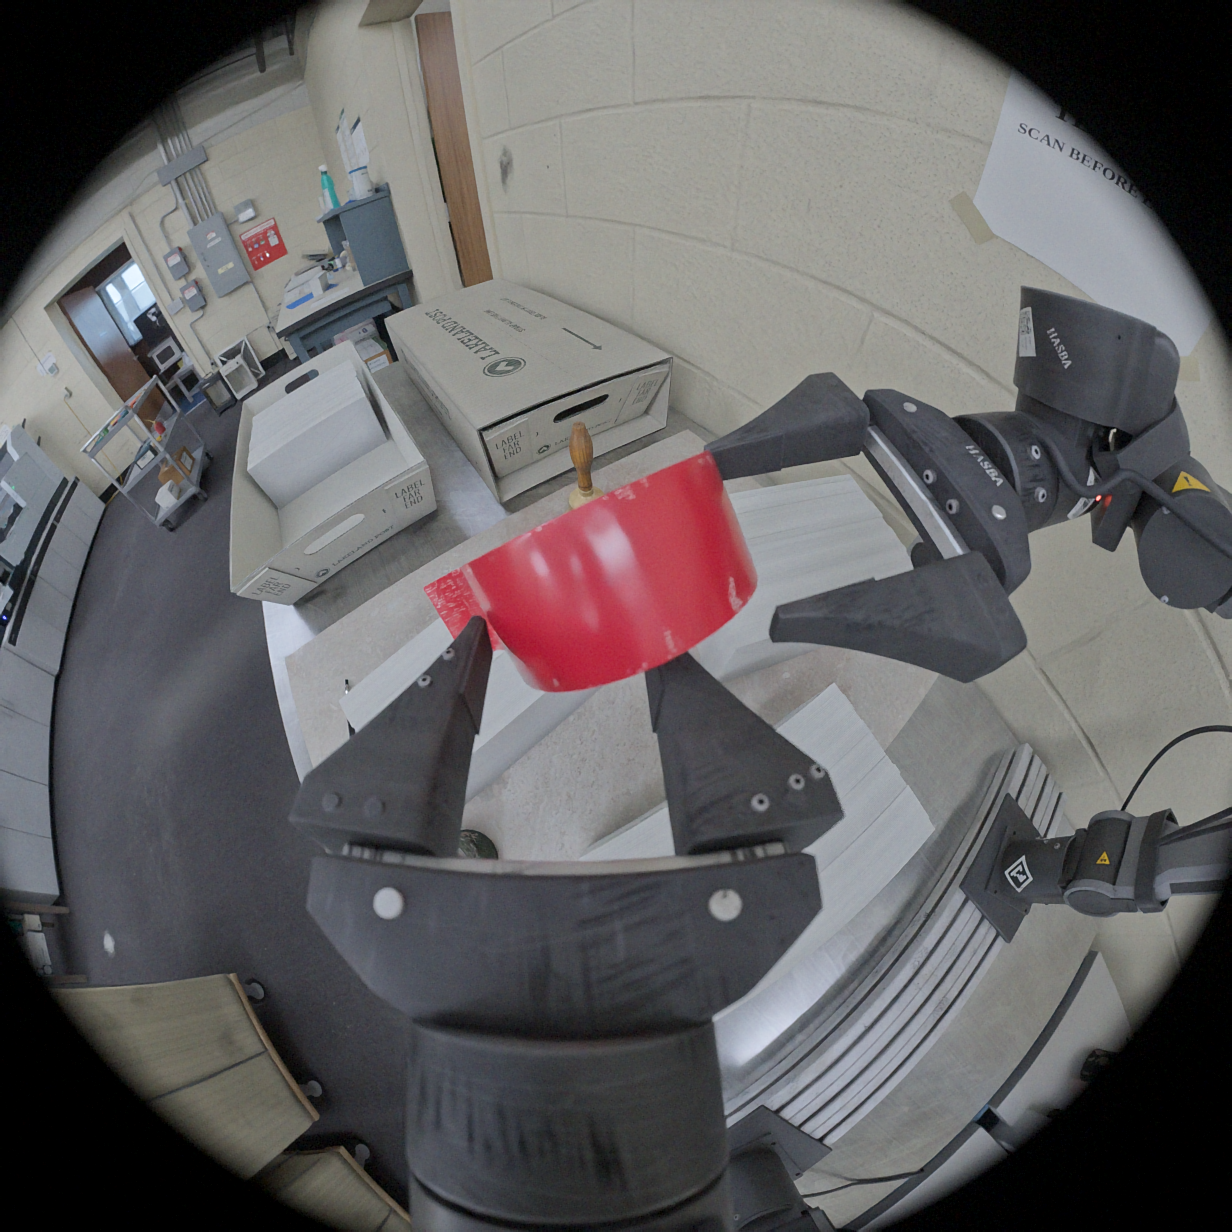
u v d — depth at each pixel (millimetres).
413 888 56
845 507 387
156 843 859
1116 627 195
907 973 214
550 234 596
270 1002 649
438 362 525
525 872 71
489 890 57
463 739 102
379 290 1448
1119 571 179
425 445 621
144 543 1742
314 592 481
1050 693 292
